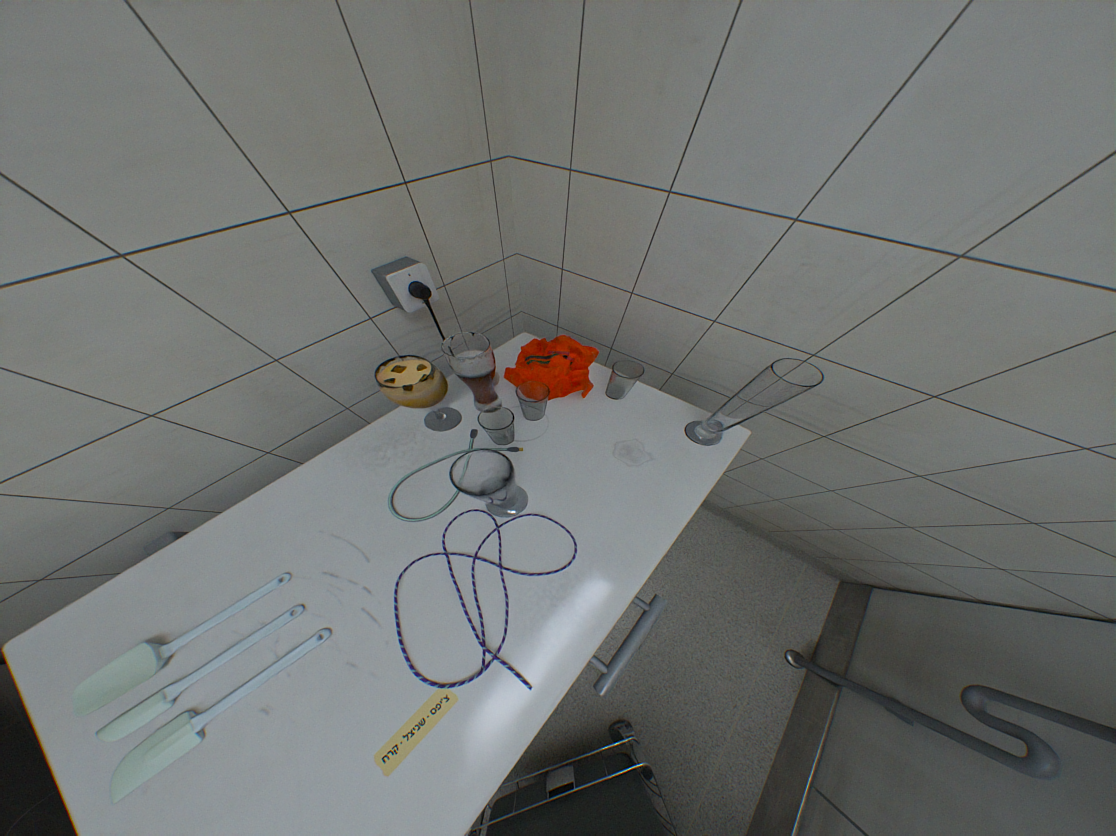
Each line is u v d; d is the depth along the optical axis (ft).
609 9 1.089
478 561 1.455
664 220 1.556
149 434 1.428
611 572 1.435
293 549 1.474
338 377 1.959
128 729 1.079
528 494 1.657
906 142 0.970
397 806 1.009
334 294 1.584
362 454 1.787
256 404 1.696
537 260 2.271
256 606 1.334
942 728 2.081
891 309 1.336
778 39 0.948
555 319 2.732
